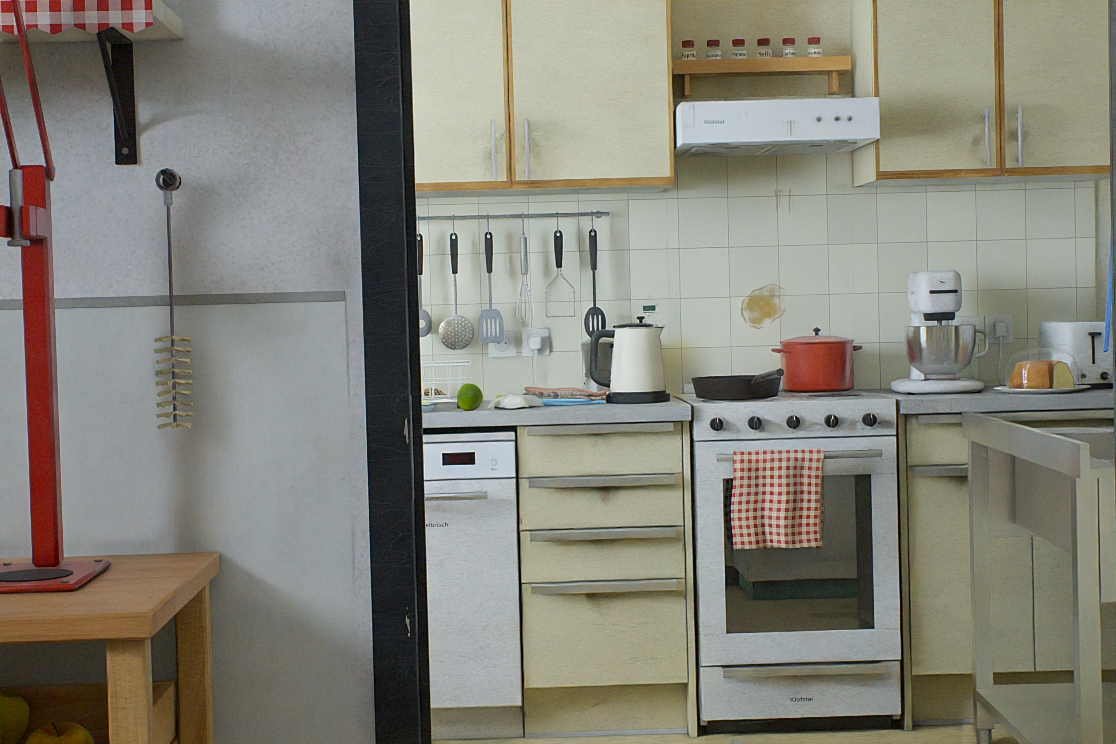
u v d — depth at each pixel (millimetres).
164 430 2152
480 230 5689
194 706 2111
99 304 2143
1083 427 5064
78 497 2151
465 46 5347
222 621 2161
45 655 2156
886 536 5151
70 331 2145
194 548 2157
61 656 2157
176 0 2137
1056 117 5407
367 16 2133
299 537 2161
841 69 5601
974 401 5135
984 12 5390
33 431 1992
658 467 5154
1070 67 5403
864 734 5170
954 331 5313
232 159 2145
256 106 2144
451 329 5627
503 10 5346
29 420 1993
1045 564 5197
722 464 5130
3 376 2144
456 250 5624
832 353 5470
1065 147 5410
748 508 5061
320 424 2157
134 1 1936
